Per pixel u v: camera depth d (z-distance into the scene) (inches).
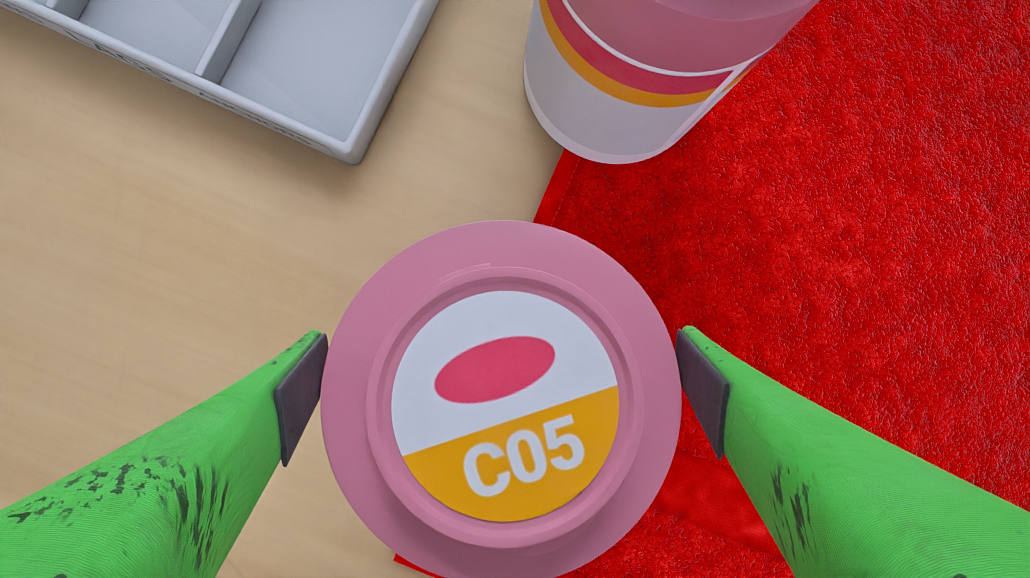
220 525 3.81
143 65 10.63
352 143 10.55
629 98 8.41
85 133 11.10
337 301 11.17
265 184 11.24
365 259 11.26
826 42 12.03
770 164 11.76
